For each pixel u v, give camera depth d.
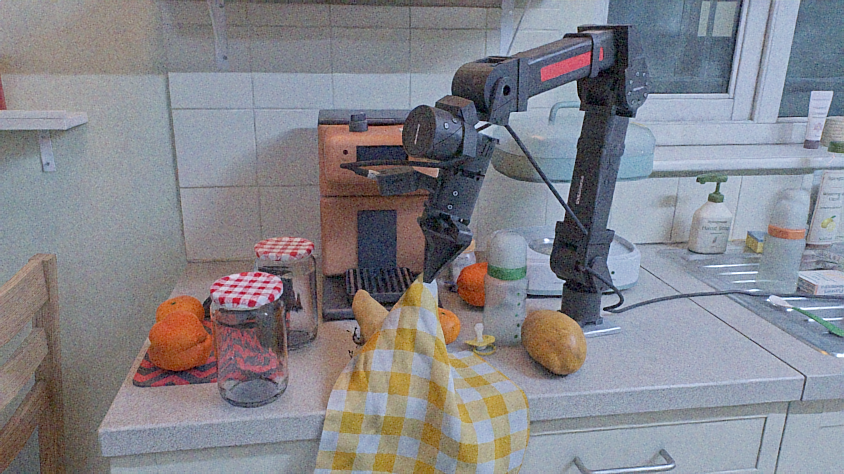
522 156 1.062
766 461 0.934
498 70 0.743
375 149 0.957
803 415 0.923
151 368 0.867
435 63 1.253
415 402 0.794
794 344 0.969
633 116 0.924
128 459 0.774
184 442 0.759
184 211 1.263
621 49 0.865
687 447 0.908
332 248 1.131
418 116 0.735
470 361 0.901
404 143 0.750
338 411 0.780
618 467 0.899
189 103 1.204
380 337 0.816
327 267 1.141
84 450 1.392
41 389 1.198
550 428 0.858
